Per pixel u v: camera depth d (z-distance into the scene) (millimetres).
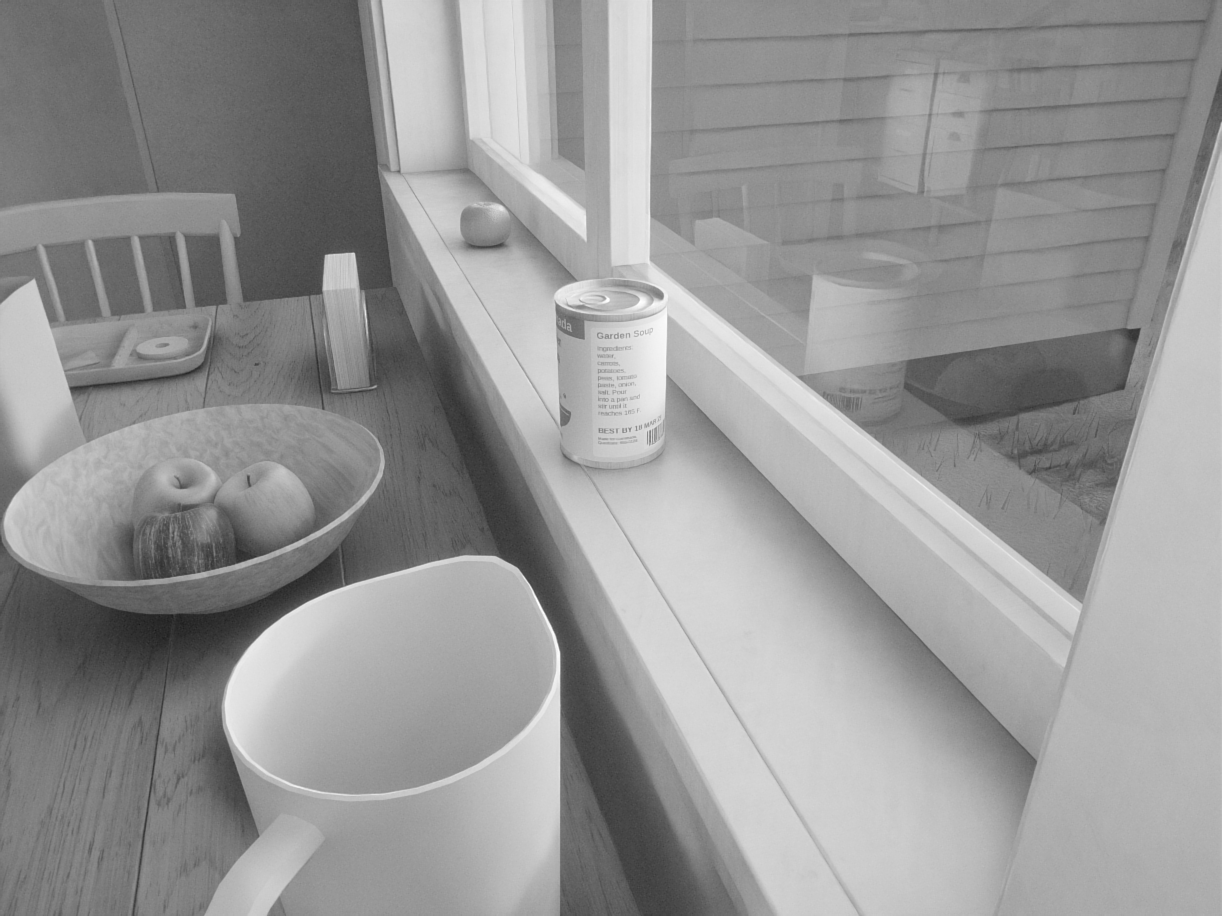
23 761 611
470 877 331
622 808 699
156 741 628
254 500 761
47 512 757
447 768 458
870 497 508
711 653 476
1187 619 169
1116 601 184
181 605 676
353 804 298
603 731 721
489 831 326
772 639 485
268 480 772
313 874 323
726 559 549
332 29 1821
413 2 1422
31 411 839
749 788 399
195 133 1829
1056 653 394
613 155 838
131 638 720
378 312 1369
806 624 496
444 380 1395
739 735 426
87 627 732
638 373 617
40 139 2416
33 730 635
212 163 1862
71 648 710
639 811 650
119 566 767
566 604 781
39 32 2314
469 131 1494
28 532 720
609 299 626
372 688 423
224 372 1178
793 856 369
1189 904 178
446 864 321
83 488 800
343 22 1821
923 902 351
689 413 723
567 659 815
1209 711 167
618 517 591
